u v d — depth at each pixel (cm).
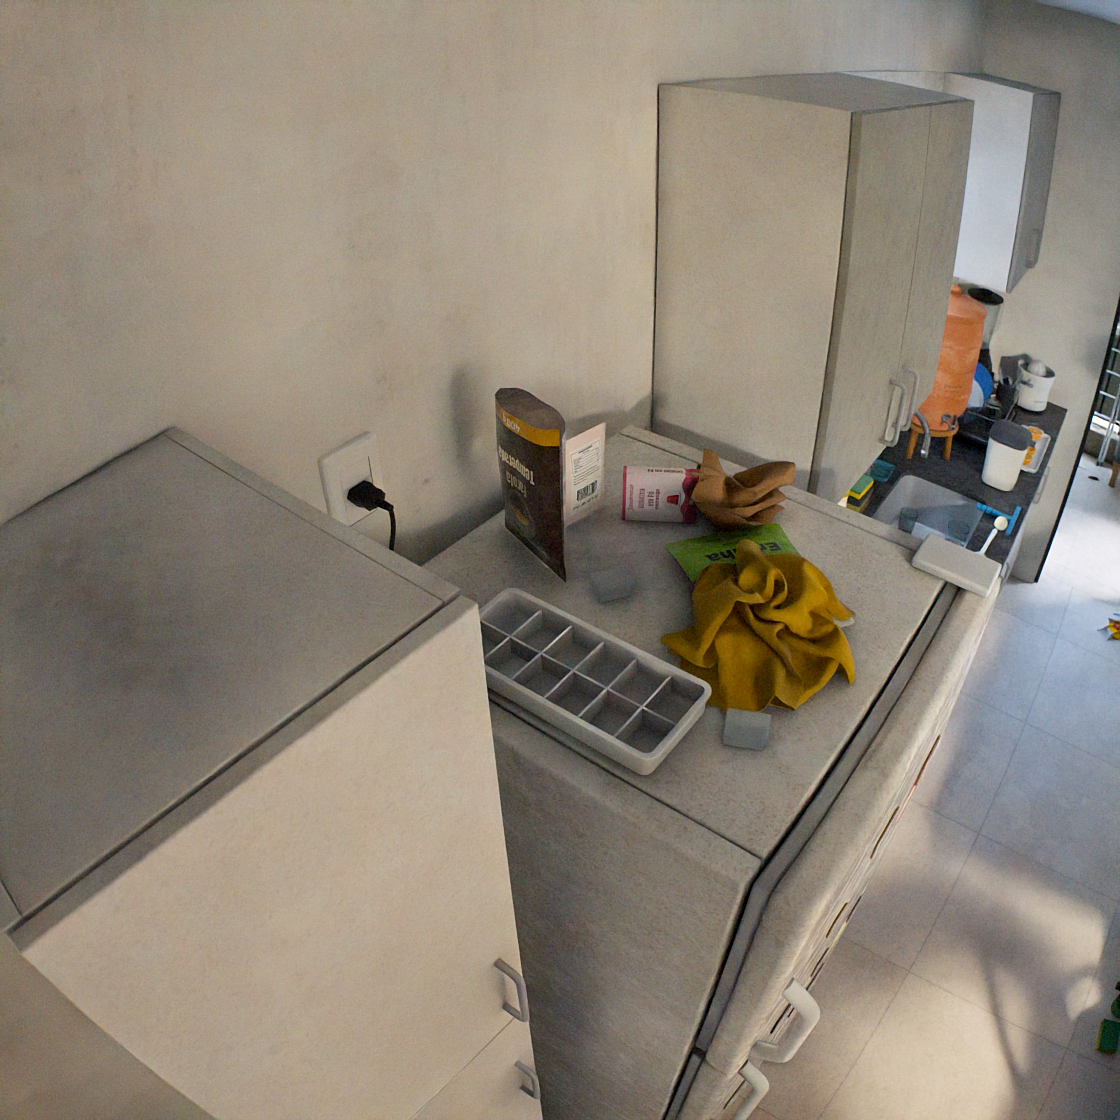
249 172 70.9
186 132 63.7
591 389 130.6
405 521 108.8
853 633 94.0
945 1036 197.3
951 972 213.9
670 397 142.8
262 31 64.3
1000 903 230.3
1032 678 307.7
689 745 82.5
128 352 69.0
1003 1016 198.6
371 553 58.9
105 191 60.3
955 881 239.5
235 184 70.3
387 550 59.1
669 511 110.8
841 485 143.5
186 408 76.6
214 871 43.8
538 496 96.6
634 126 112.6
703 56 118.2
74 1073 91.1
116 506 65.2
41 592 56.4
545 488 95.3
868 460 153.1
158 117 60.9
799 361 122.6
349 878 54.8
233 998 49.1
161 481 67.9
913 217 126.7
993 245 236.0
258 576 57.2
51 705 47.3
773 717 84.8
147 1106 106.3
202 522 62.7
